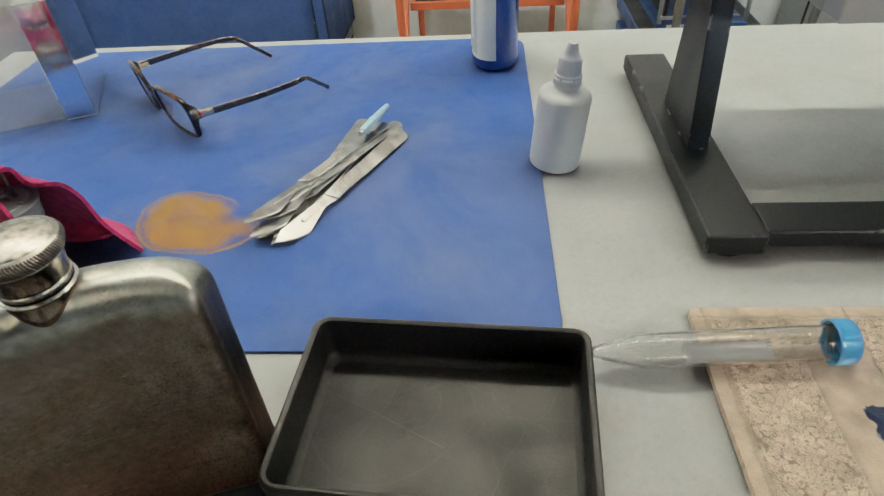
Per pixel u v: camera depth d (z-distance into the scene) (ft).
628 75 1.723
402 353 0.987
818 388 0.907
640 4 7.863
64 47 1.636
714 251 1.141
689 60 1.334
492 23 1.746
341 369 0.985
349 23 8.113
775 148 1.447
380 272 1.171
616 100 1.675
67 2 1.770
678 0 5.807
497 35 1.768
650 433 0.881
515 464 0.841
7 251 0.541
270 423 0.830
